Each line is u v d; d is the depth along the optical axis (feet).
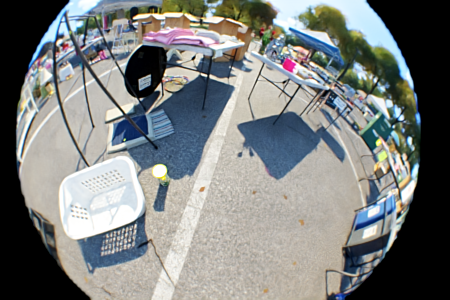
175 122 3.991
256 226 2.442
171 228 2.088
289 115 6.225
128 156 2.835
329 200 3.200
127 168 2.112
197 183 2.866
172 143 3.438
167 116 4.093
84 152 2.447
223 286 1.458
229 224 2.388
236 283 1.526
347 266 1.353
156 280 1.289
